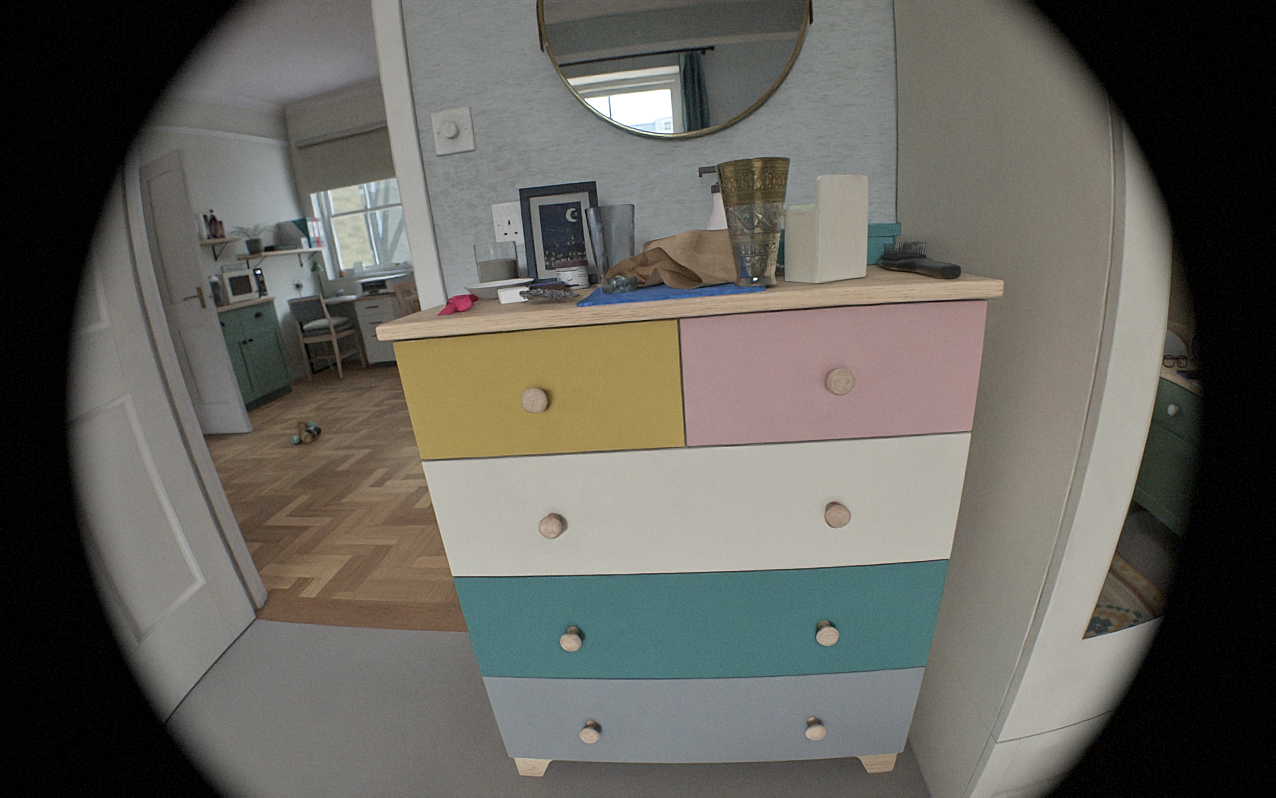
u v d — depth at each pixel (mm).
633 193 965
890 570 703
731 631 762
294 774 952
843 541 692
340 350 5579
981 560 698
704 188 952
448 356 644
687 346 615
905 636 743
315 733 1064
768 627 754
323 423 3401
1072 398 500
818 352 605
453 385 658
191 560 1249
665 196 963
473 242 1021
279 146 4676
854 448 644
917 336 589
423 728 1083
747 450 656
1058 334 516
